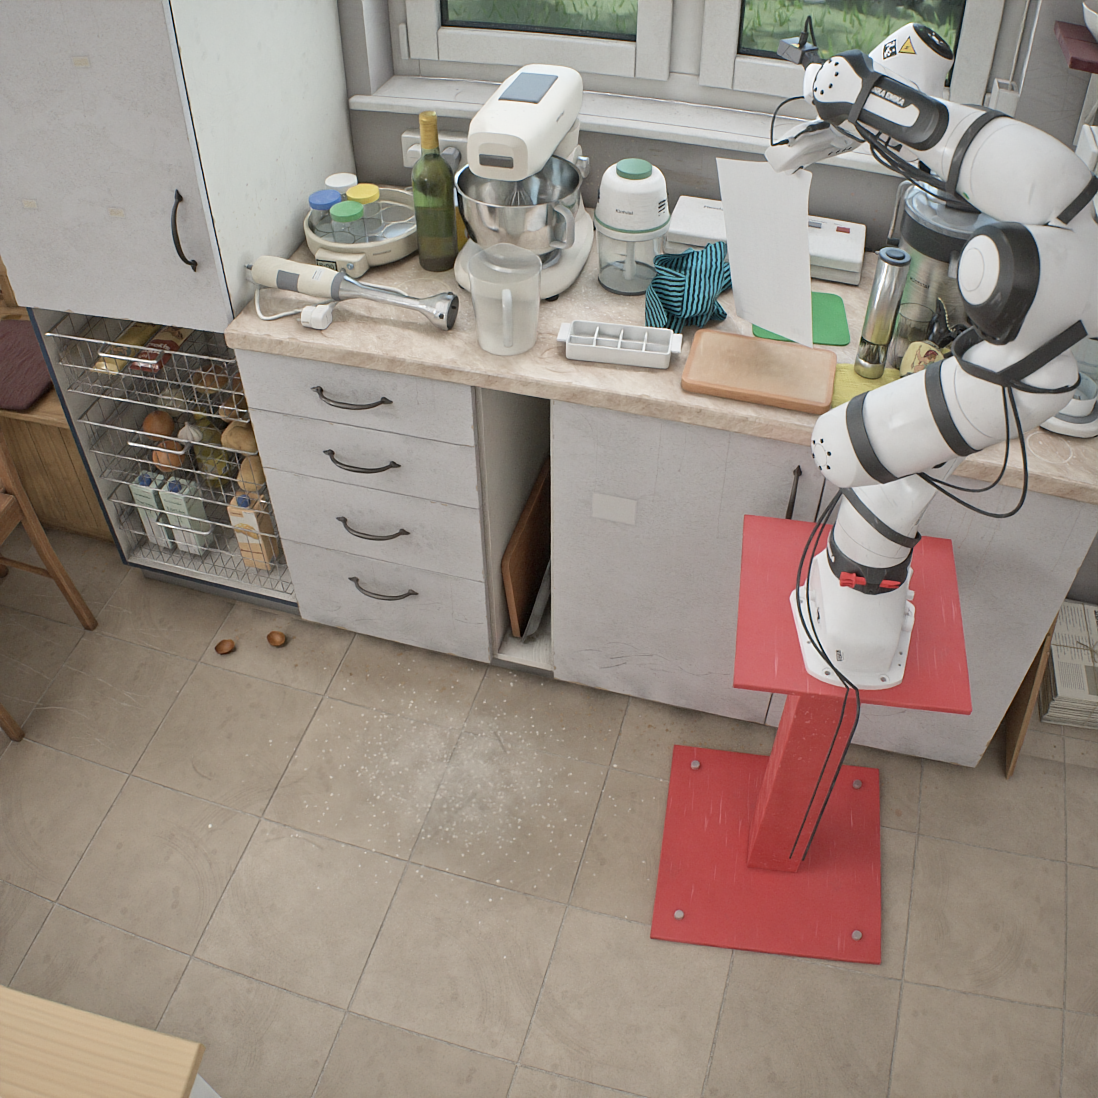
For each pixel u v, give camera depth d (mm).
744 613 1514
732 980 1873
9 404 2341
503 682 2375
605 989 1867
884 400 1198
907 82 1211
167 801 2150
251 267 1818
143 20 1427
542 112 1658
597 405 1677
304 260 1956
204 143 1604
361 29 1940
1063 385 992
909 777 2175
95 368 2037
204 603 2546
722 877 2012
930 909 1957
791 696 1714
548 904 1993
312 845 2083
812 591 1485
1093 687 2199
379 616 2281
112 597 2561
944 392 1103
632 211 1724
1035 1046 1742
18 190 1727
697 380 1641
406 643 2322
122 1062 916
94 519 2611
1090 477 1508
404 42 2031
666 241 1936
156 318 1858
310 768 2214
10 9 1462
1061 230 952
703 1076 1744
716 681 2106
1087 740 2223
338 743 2260
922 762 2203
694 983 1871
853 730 1399
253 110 1722
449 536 2030
